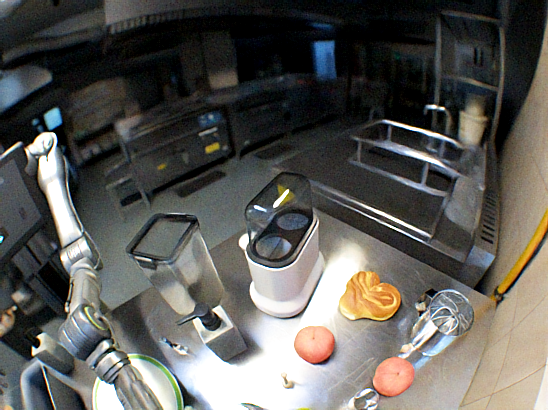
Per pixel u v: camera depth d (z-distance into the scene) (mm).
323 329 412
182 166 2882
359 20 3217
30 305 1064
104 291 1562
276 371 404
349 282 552
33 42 1127
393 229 695
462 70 4017
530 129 650
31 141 3604
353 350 421
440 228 654
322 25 3615
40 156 452
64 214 456
